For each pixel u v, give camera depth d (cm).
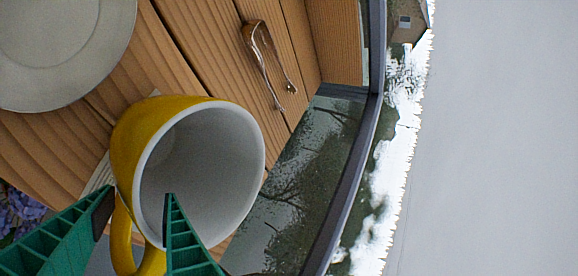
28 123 5.5
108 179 11.2
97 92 9.9
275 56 27.8
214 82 20.2
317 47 39.9
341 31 34.6
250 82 25.4
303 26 34.5
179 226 6.5
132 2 9.5
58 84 6.6
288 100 35.0
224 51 20.4
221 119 12.7
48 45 5.7
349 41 35.6
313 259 25.6
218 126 13.7
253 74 25.6
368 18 32.2
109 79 10.6
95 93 9.7
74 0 6.4
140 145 6.0
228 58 21.2
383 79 42.5
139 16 11.4
